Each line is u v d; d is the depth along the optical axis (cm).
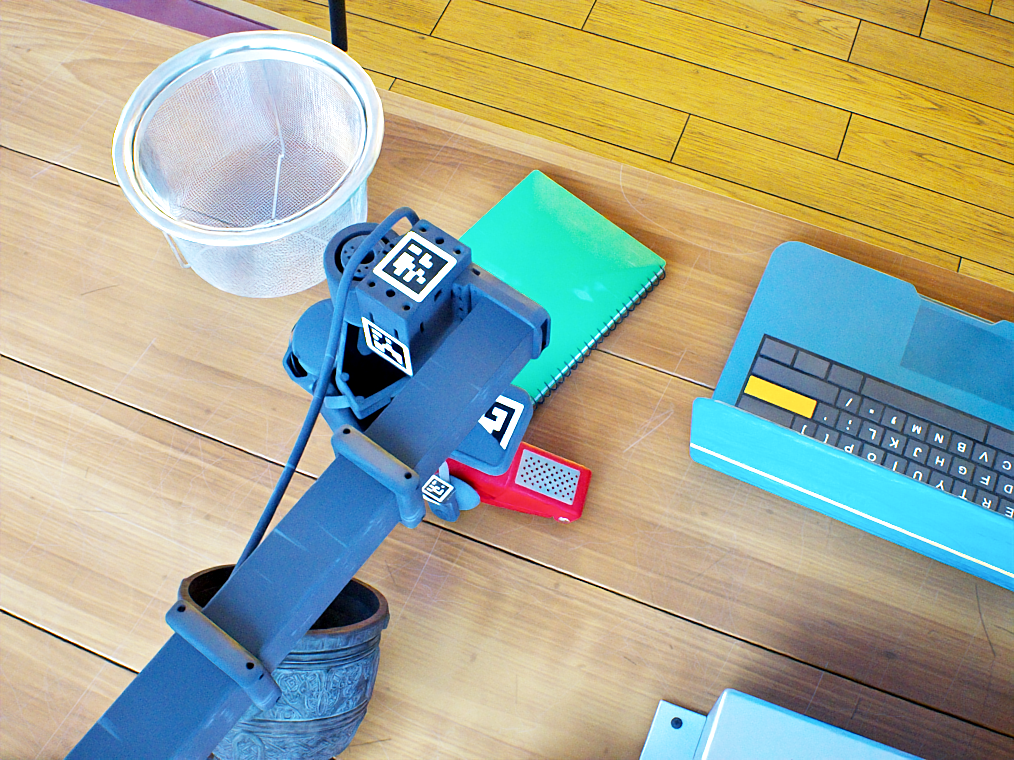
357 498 55.3
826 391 96.5
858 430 95.0
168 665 51.4
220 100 113.6
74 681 87.5
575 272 102.8
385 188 108.6
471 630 89.4
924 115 208.1
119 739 49.9
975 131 206.5
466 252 60.2
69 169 110.2
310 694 75.2
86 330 101.7
